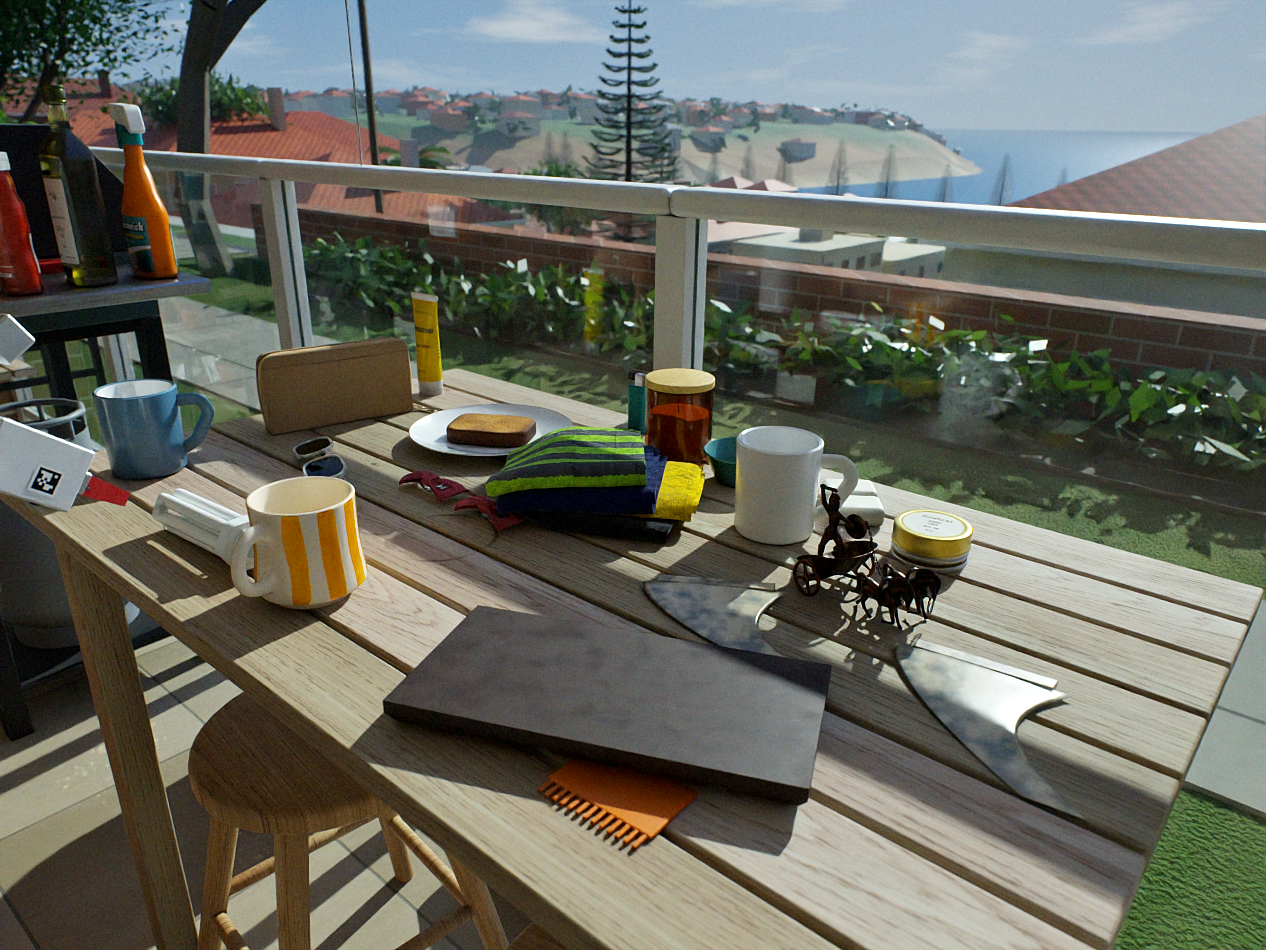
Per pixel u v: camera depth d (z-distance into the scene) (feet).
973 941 1.459
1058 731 1.996
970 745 1.912
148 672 6.360
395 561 2.691
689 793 1.758
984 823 1.707
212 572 2.612
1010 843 1.661
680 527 2.958
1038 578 2.640
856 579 2.438
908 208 3.071
